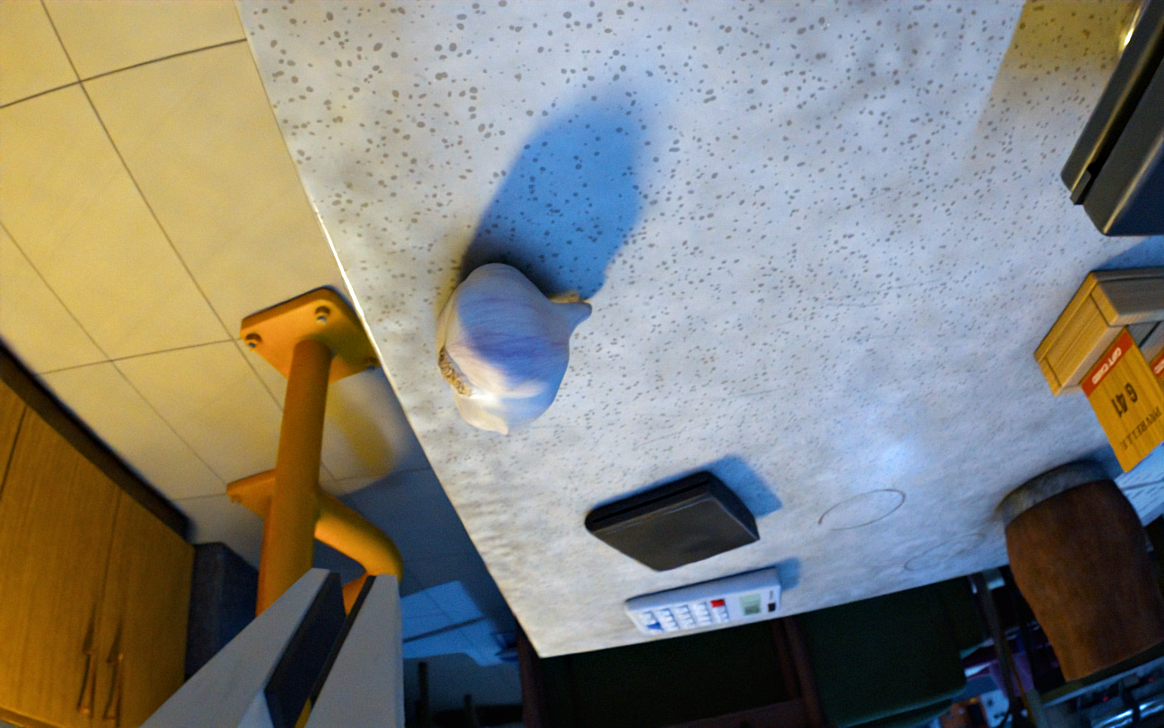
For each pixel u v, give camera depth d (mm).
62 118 761
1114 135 188
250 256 1097
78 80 729
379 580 112
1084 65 238
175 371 1268
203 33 757
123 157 855
